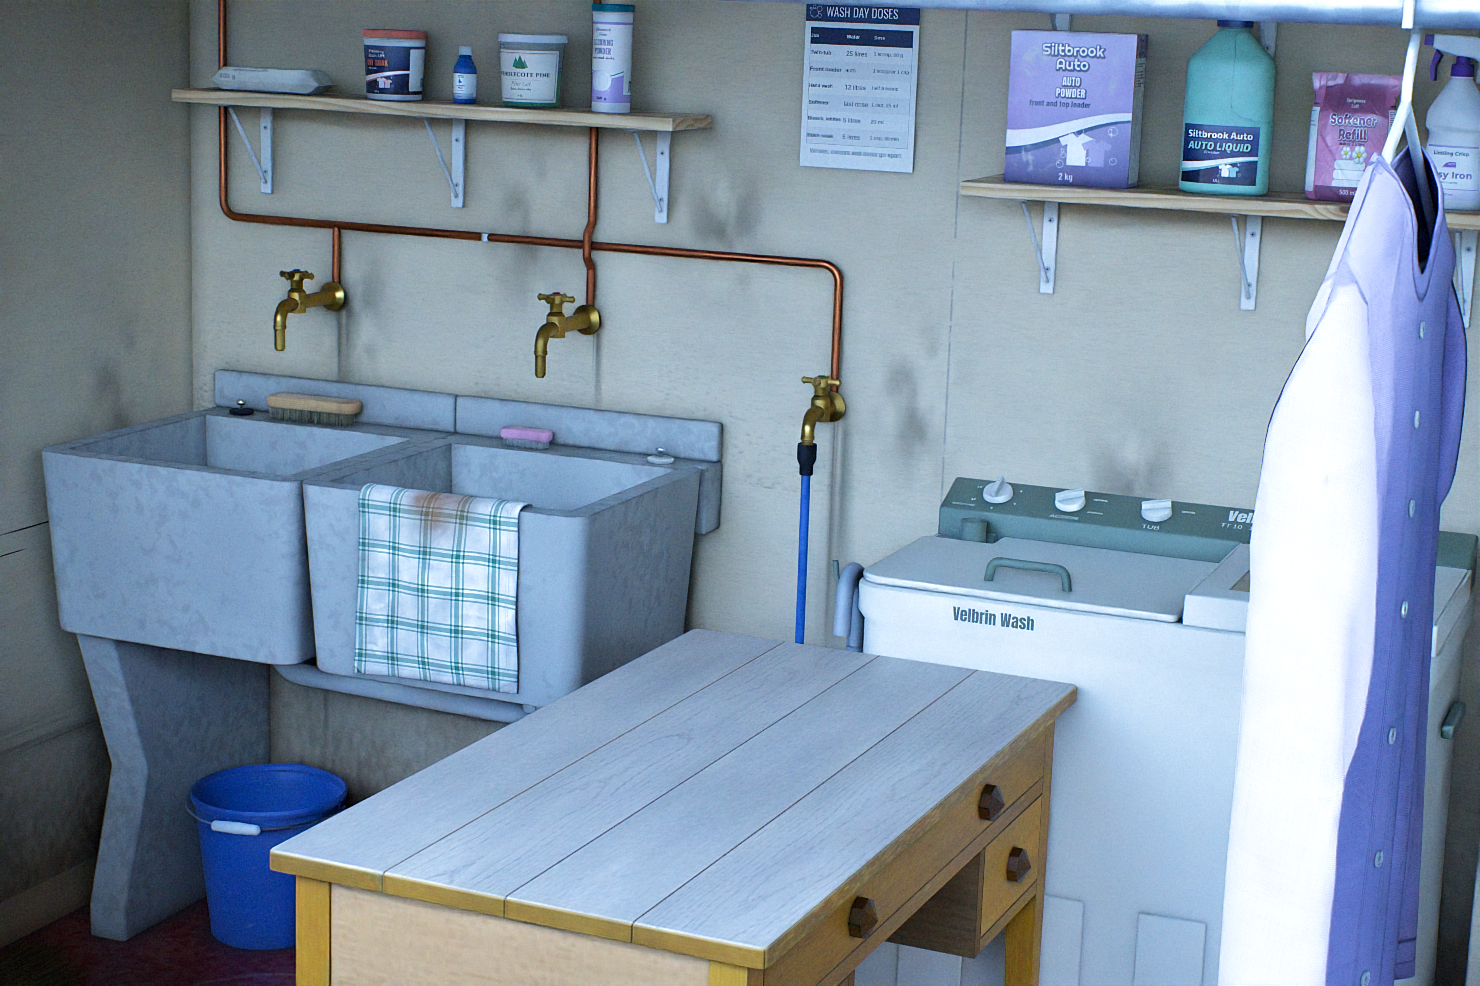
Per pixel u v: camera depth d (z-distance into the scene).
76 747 4.556
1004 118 4.065
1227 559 3.709
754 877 2.732
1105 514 3.943
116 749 4.471
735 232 4.283
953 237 4.133
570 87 4.356
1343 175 3.729
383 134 4.516
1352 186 3.729
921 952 3.735
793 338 4.275
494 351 4.504
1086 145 3.856
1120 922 3.613
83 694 4.558
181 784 4.573
